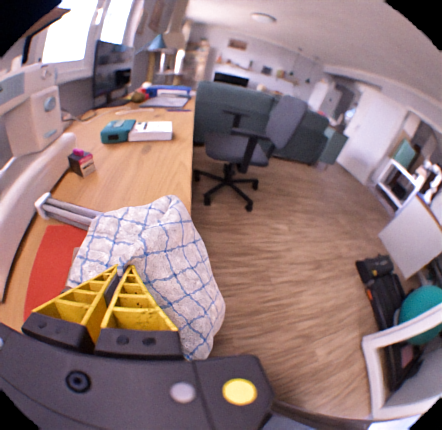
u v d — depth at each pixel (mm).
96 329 53
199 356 128
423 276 1270
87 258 133
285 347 746
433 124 928
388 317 840
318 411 439
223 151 1058
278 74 3402
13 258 118
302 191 1857
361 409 359
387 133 1986
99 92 500
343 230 1556
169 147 397
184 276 158
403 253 1336
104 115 551
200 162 1792
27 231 159
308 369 654
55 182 228
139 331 51
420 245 1105
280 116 1049
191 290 160
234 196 1506
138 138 390
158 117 570
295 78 3595
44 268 140
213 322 172
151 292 124
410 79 796
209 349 145
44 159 181
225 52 2952
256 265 1082
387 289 1036
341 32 903
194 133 1878
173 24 1117
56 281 138
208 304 171
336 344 767
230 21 1829
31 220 173
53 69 105
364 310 957
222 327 783
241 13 1349
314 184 2077
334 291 1044
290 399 522
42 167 178
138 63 1073
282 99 1038
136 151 359
